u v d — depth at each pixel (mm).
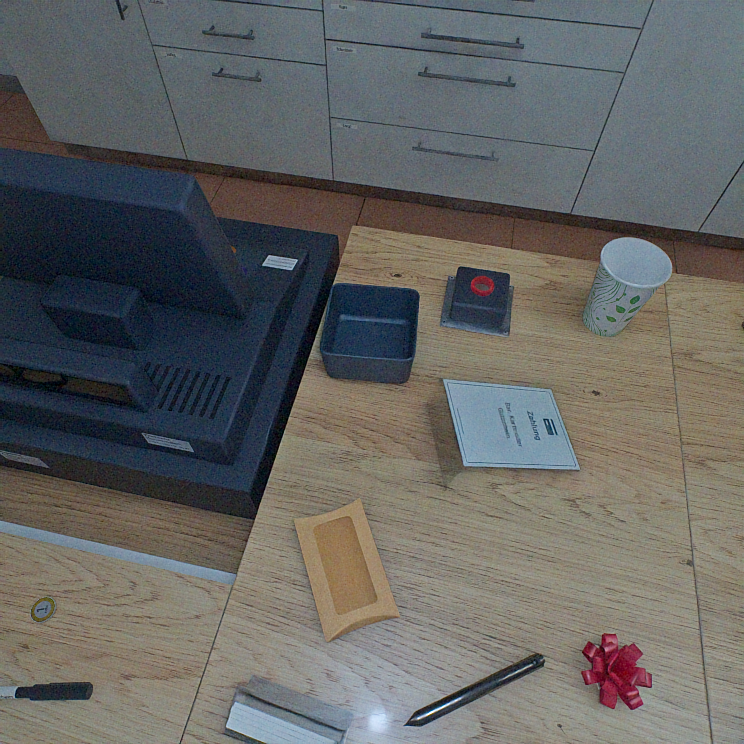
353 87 1827
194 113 2037
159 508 718
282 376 704
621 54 1579
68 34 1885
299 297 776
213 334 663
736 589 550
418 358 701
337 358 638
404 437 641
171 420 599
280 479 612
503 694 500
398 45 1688
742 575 557
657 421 653
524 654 518
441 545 573
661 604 542
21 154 469
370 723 488
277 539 576
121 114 2109
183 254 517
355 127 1945
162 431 595
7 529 622
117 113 2109
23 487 733
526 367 694
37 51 1963
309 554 555
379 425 649
